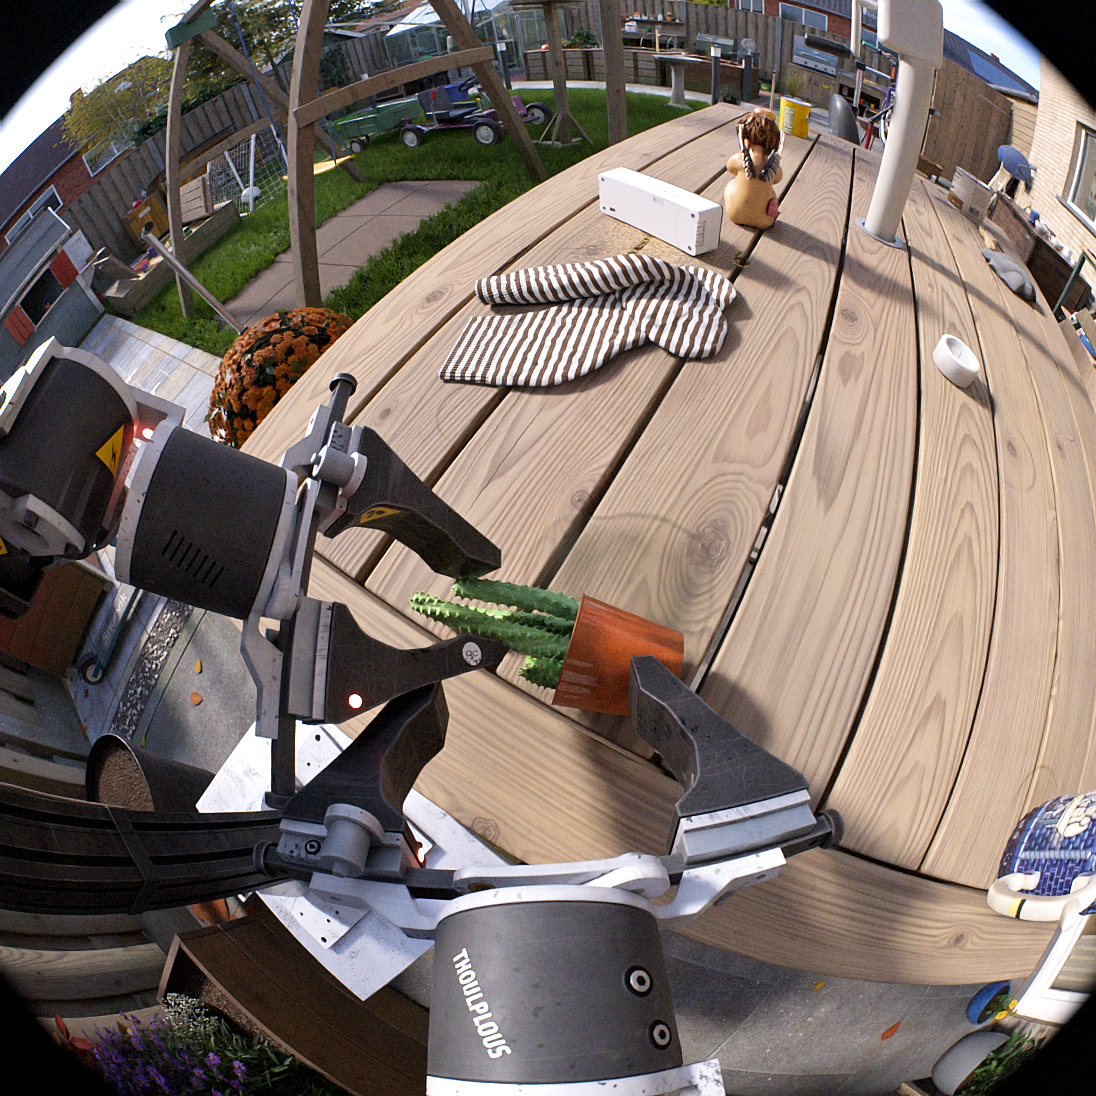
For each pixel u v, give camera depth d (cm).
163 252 78.4
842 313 33.9
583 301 34.8
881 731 20.4
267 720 12.2
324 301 159.0
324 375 35.8
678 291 33.6
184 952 38.5
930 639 22.0
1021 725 17.9
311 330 81.5
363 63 432.5
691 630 24.2
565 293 34.1
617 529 27.0
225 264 212.8
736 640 23.7
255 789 46.6
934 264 39.1
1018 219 117.6
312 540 15.7
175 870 18.0
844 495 26.5
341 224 205.0
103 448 9.0
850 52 18.7
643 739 17.0
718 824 10.8
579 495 28.2
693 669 23.4
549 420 30.8
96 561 119.6
